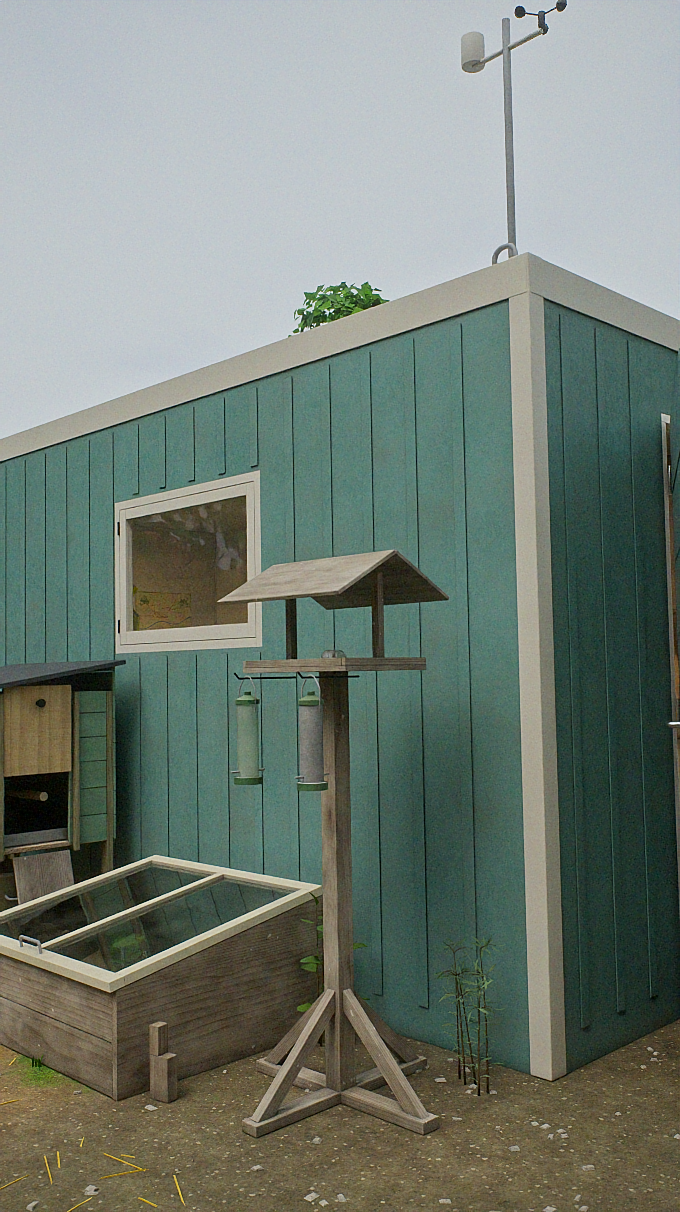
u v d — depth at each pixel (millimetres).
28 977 3345
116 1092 2982
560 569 3243
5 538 5483
